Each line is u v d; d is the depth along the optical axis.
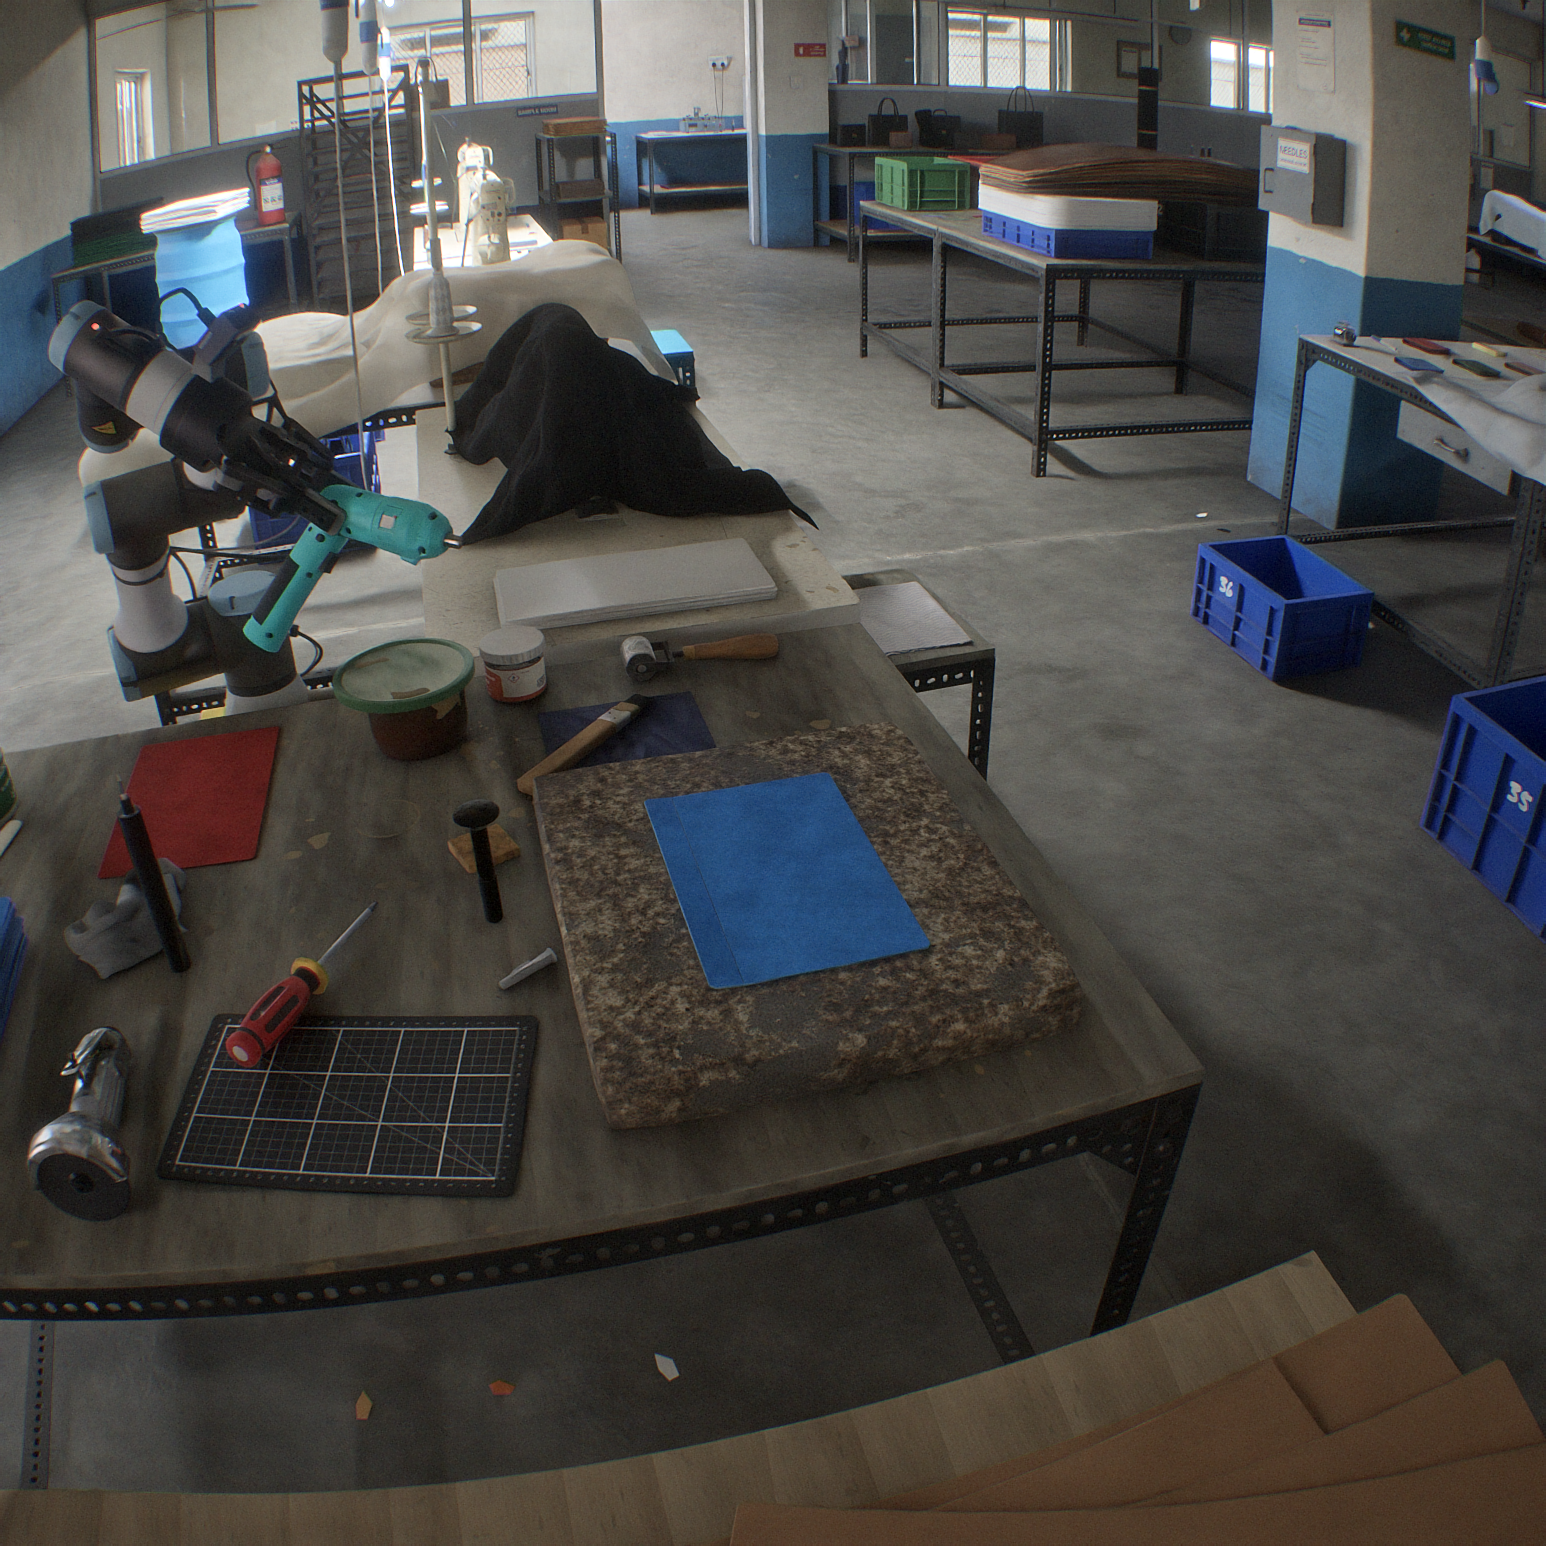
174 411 0.887
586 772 1.165
